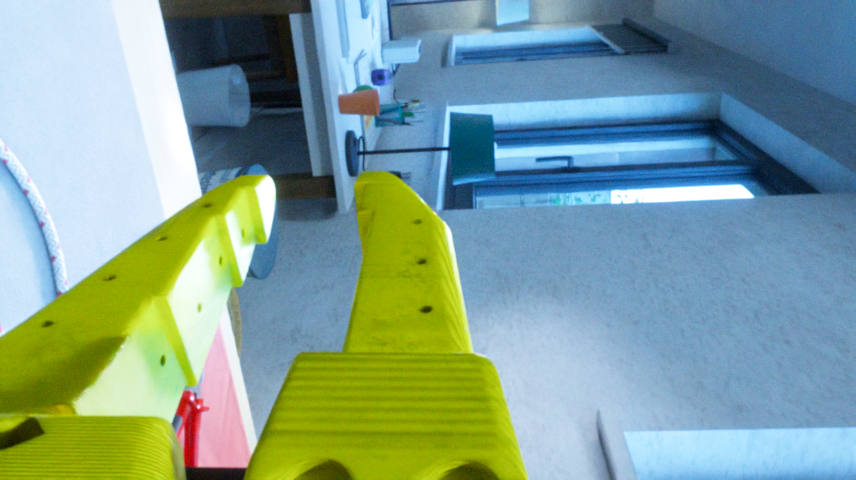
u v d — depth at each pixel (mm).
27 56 406
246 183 109
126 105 521
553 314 1291
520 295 1366
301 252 1630
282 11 1602
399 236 93
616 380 1092
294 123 2819
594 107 2873
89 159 468
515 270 1468
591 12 5154
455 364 56
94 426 50
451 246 93
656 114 2872
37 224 409
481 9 5185
